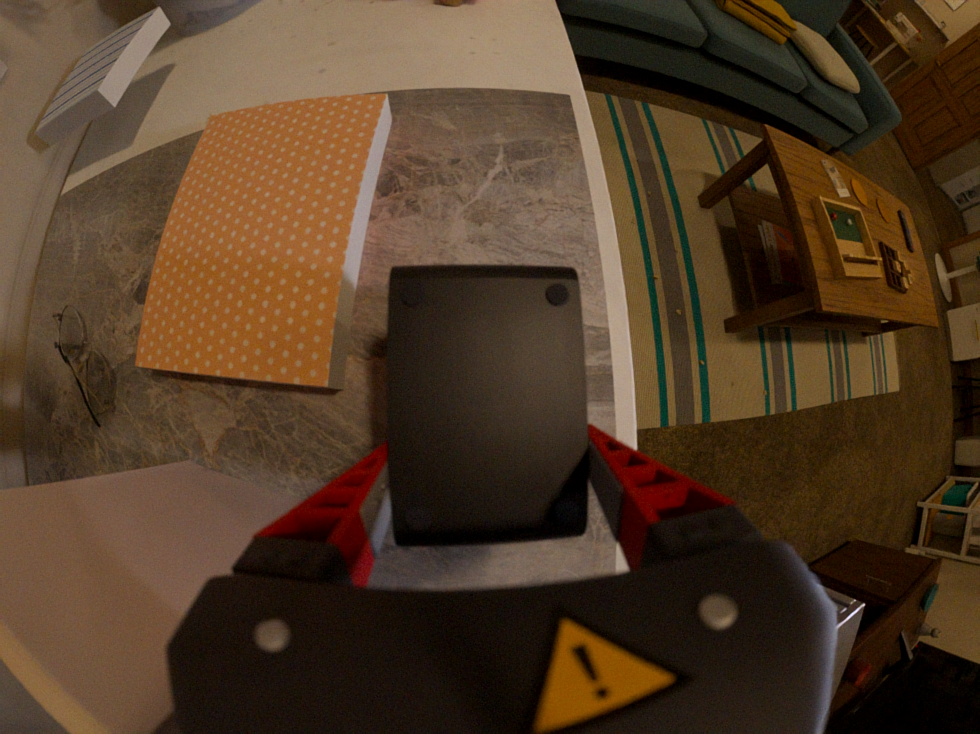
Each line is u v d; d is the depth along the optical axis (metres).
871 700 0.356
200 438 0.200
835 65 0.707
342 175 0.194
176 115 0.220
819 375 1.100
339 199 0.193
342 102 0.200
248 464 0.202
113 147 0.210
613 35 0.866
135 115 0.215
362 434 0.211
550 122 0.244
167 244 0.180
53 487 0.078
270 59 0.233
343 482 0.105
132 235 0.205
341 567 0.073
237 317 0.181
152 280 0.177
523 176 0.236
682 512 0.086
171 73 0.223
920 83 0.962
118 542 0.078
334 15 0.244
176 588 0.075
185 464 0.187
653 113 1.138
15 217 0.142
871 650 0.456
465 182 0.232
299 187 0.191
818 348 1.112
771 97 0.971
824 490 1.066
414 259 0.224
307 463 0.206
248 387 0.207
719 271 1.087
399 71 0.240
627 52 0.937
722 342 1.061
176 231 0.181
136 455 0.192
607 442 0.120
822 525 1.053
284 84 0.231
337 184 0.193
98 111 0.147
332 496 0.098
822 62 0.722
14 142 0.104
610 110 1.117
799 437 1.070
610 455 0.108
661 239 1.074
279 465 0.204
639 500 0.082
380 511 0.103
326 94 0.233
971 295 1.206
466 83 0.244
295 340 0.183
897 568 0.661
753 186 1.154
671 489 0.084
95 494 0.096
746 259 0.968
